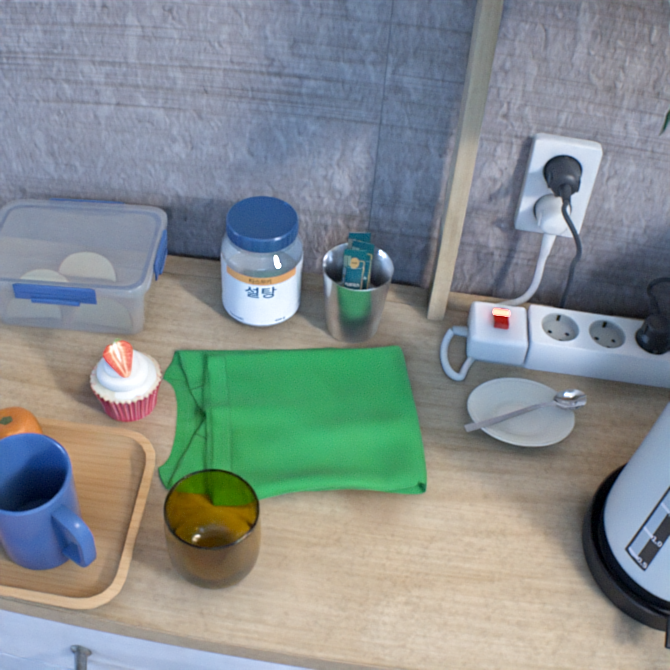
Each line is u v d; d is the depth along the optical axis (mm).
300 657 714
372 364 909
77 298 895
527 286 1004
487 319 924
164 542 784
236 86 887
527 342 904
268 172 958
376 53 832
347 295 888
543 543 782
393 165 922
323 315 976
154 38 861
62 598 727
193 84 893
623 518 720
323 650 715
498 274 1000
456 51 814
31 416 822
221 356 917
